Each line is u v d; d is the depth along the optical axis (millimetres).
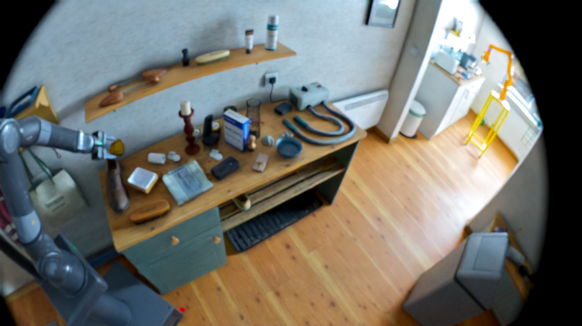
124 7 668
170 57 975
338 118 1466
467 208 2089
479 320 1388
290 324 1467
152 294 1224
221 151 1243
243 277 1634
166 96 1116
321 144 1302
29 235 468
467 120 3173
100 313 849
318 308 1535
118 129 1074
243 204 1398
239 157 1227
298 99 1411
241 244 1767
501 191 1451
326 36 1345
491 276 826
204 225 1157
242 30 1063
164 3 757
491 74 2647
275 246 1779
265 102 1520
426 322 1368
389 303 1552
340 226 1902
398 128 2394
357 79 1829
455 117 2715
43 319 1183
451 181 2288
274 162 1222
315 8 1143
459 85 1939
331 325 1467
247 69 1264
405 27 1605
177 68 987
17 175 397
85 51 699
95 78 818
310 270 1689
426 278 1472
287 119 1418
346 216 1956
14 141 360
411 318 1475
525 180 1177
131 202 1040
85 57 718
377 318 1490
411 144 2555
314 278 1657
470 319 1410
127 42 797
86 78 788
